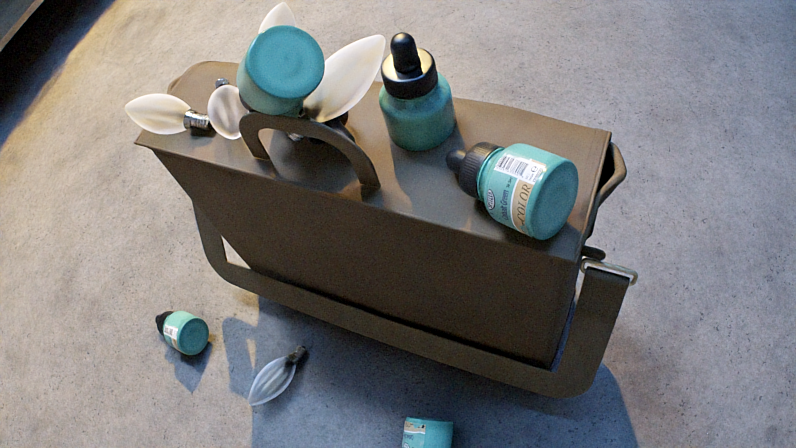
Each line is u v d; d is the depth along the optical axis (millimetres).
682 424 525
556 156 314
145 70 1016
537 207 305
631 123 739
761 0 838
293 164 411
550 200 313
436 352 575
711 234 631
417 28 915
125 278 757
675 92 755
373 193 384
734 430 506
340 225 436
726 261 609
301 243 508
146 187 842
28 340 732
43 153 961
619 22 849
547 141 380
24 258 824
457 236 376
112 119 958
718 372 544
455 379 605
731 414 516
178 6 1124
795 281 573
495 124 395
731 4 840
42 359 709
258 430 609
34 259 817
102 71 1059
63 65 1125
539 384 536
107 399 659
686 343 571
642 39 821
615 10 867
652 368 566
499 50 854
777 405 505
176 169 486
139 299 733
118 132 932
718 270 606
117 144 915
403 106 366
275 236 524
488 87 816
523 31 869
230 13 1055
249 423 616
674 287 608
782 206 628
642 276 624
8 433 650
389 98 372
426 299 499
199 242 764
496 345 541
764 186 648
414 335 575
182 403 641
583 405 562
